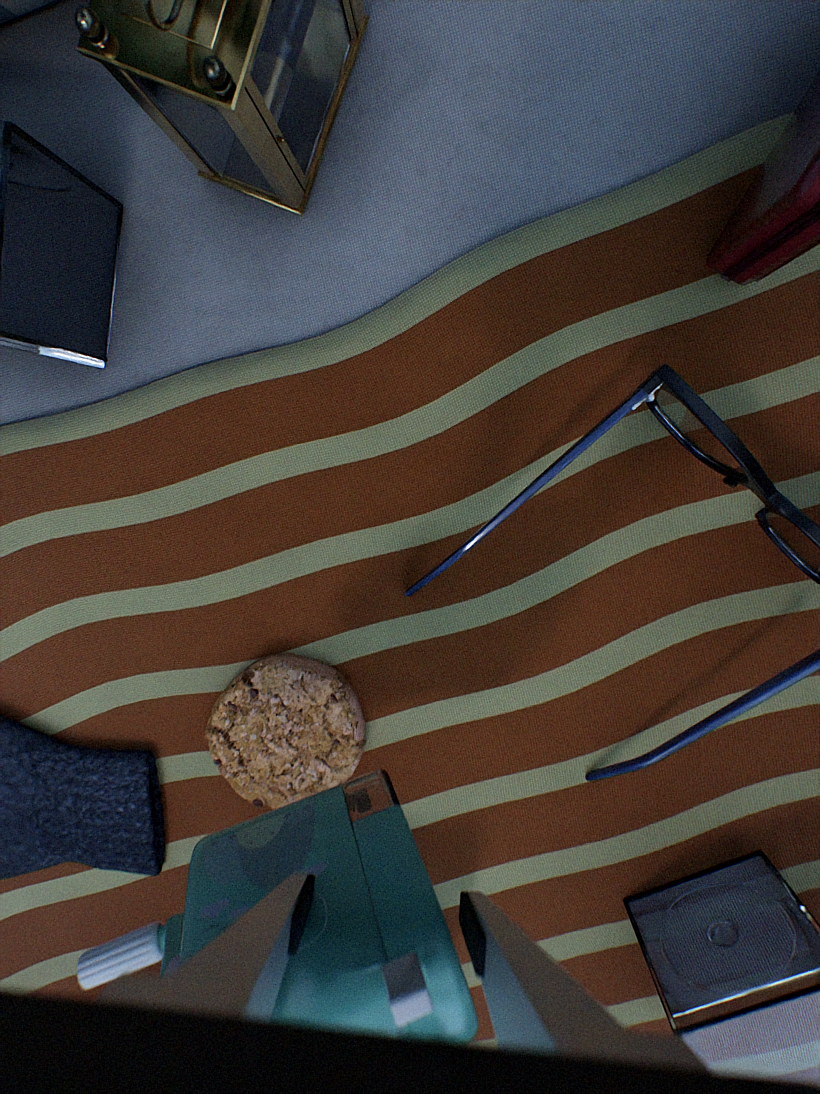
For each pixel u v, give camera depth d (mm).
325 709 304
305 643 316
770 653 291
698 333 272
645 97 261
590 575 295
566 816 316
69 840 333
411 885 163
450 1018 146
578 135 266
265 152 226
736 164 259
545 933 328
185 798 338
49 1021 66
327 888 169
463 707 312
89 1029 65
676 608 293
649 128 263
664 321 273
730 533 284
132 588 321
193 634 322
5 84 289
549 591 298
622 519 289
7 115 292
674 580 291
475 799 320
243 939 113
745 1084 68
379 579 306
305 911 149
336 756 308
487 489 293
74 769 327
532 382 283
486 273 277
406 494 298
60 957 365
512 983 111
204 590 317
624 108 263
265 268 290
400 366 288
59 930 362
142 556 318
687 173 262
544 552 295
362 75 272
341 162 279
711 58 256
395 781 323
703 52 256
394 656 312
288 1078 61
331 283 288
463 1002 147
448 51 267
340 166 279
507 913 328
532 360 281
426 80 269
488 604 302
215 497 308
